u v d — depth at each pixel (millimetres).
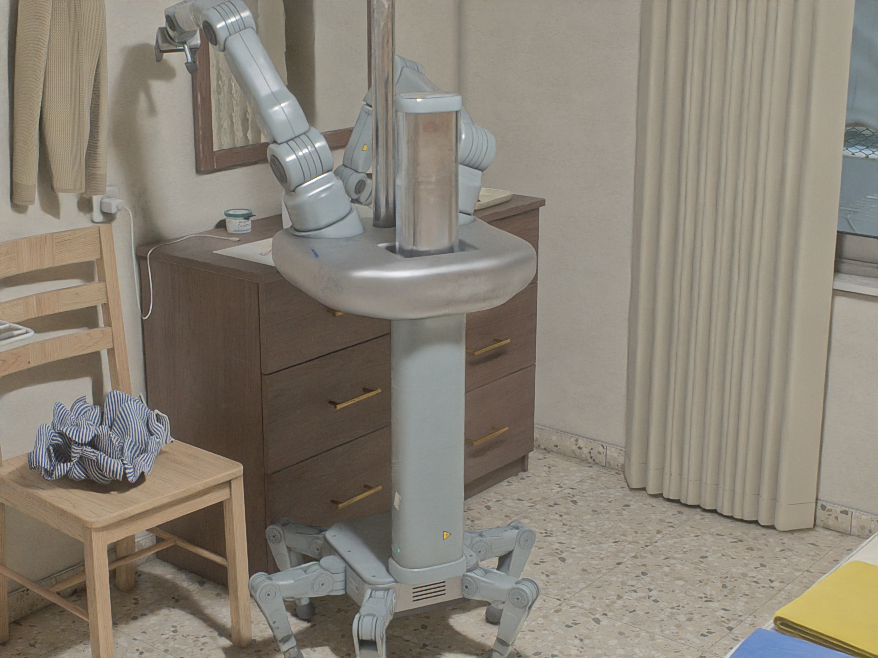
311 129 3029
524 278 3000
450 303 2903
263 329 3392
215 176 3791
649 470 4216
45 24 3162
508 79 4411
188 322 3556
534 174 4429
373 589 3149
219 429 3572
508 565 3467
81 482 3181
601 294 4371
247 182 3886
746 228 3859
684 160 3933
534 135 4397
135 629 3479
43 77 3199
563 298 4464
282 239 3084
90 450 3073
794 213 3780
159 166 3634
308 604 3510
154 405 3715
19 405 3427
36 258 3312
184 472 3240
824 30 3611
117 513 3028
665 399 4161
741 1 3734
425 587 3195
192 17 3127
